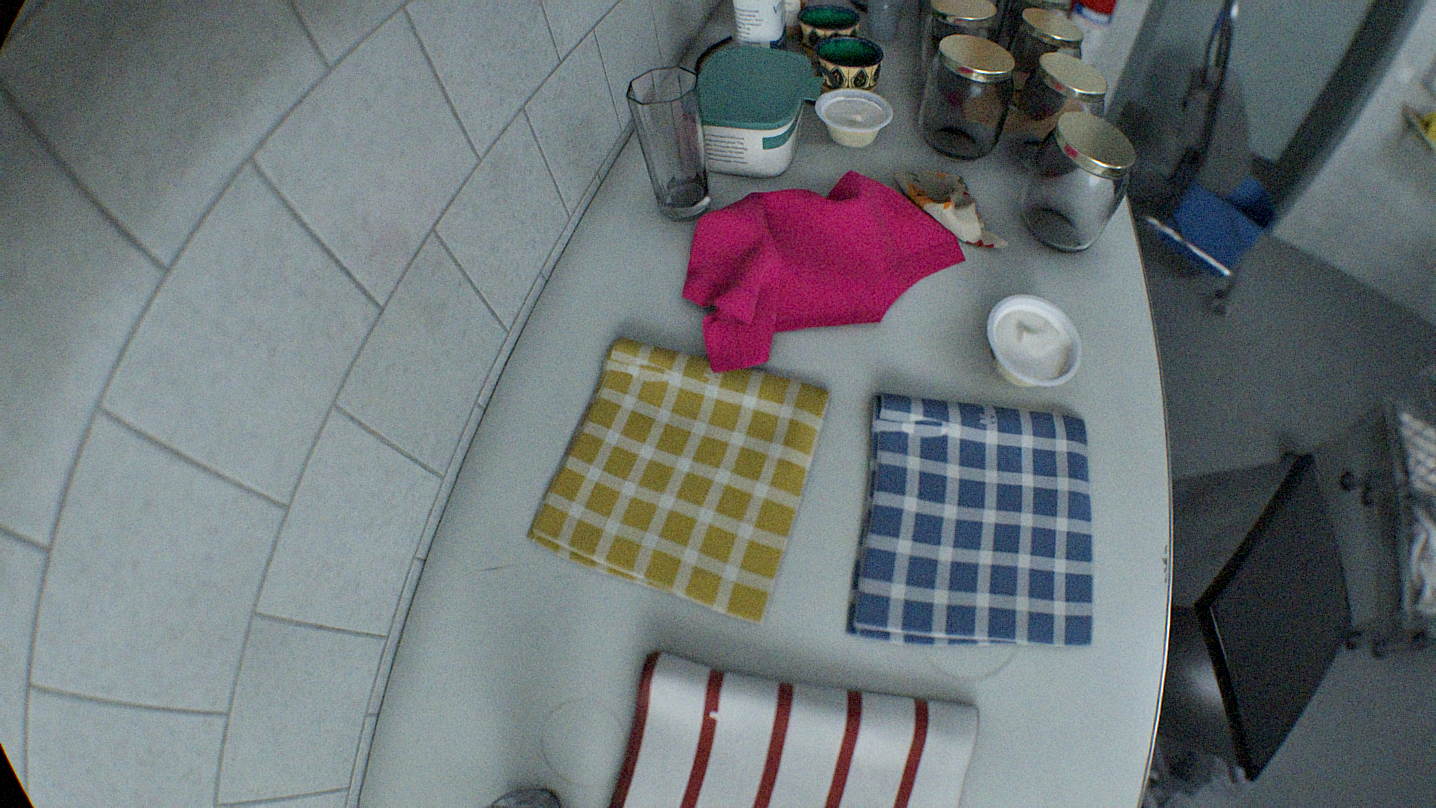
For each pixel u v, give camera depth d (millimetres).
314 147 237
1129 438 422
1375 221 1255
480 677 371
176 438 183
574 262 548
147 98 122
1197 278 1564
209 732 187
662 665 356
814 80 535
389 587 375
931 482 417
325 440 297
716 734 341
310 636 287
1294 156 1383
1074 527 388
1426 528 584
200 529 200
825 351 480
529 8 382
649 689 349
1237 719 516
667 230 557
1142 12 1198
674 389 467
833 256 514
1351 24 814
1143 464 410
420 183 336
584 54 490
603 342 500
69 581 111
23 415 90
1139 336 467
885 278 498
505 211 447
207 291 191
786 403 450
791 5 679
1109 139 409
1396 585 945
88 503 128
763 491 423
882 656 365
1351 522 1093
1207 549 670
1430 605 516
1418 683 745
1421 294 1322
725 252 514
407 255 344
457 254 399
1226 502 737
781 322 494
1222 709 551
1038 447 420
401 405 370
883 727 328
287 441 264
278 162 215
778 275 500
